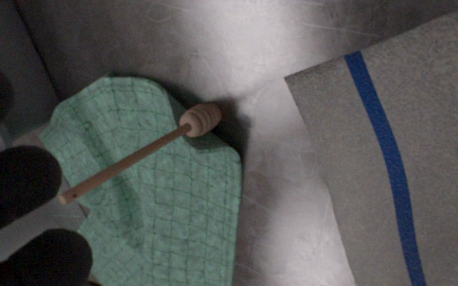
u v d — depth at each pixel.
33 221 0.662
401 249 0.272
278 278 0.375
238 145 0.325
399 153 0.241
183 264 0.432
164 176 0.391
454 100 0.208
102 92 0.405
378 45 0.219
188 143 0.293
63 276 0.107
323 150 0.274
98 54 0.385
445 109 0.213
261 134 0.304
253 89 0.288
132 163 0.245
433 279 0.268
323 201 0.297
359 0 0.215
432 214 0.246
